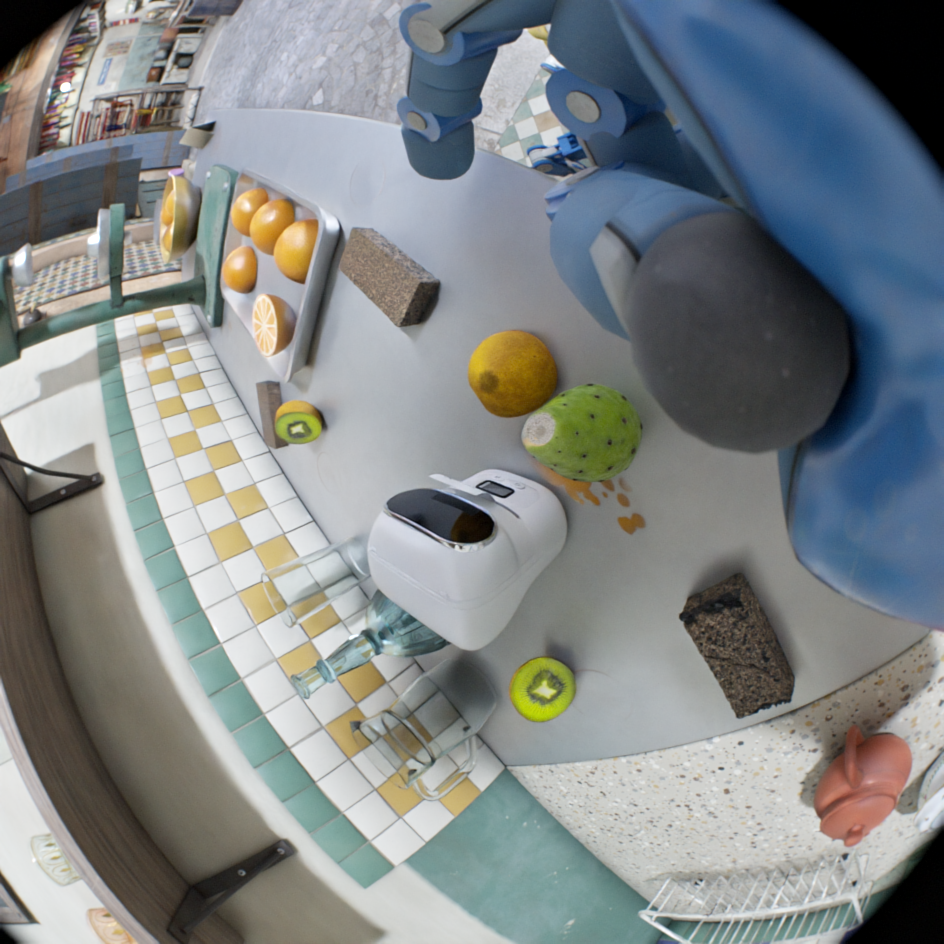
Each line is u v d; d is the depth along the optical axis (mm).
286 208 317
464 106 55
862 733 94
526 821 380
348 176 257
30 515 344
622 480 204
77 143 2170
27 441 390
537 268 191
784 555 141
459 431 283
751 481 148
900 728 65
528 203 174
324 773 344
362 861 288
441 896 283
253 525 498
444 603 181
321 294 339
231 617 413
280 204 314
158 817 235
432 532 181
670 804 237
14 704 138
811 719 131
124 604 363
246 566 459
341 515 473
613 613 237
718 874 194
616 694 255
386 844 311
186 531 449
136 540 410
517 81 661
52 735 172
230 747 327
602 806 310
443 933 244
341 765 358
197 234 574
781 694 135
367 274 259
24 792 146
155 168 2715
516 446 251
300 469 518
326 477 466
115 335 585
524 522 210
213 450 539
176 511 458
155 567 403
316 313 355
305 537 519
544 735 339
